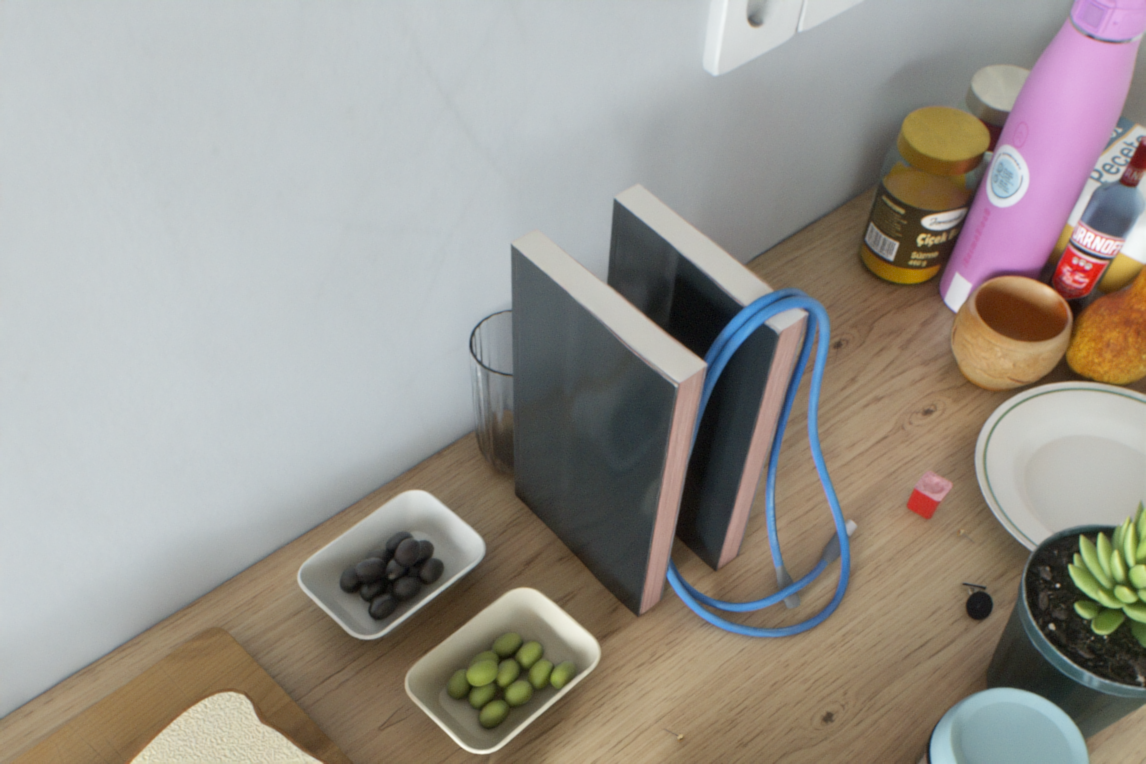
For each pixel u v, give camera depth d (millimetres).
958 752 578
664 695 697
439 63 559
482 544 714
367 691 693
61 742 651
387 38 529
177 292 550
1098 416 802
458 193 631
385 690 694
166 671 676
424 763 670
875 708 696
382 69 539
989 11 879
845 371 839
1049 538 634
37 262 489
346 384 680
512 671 676
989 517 773
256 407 642
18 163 454
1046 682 627
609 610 727
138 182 495
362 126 554
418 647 710
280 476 699
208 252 546
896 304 876
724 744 681
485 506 767
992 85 843
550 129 644
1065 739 585
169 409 599
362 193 584
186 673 676
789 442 802
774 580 742
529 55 595
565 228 716
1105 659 600
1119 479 784
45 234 483
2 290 488
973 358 802
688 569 745
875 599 737
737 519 703
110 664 699
